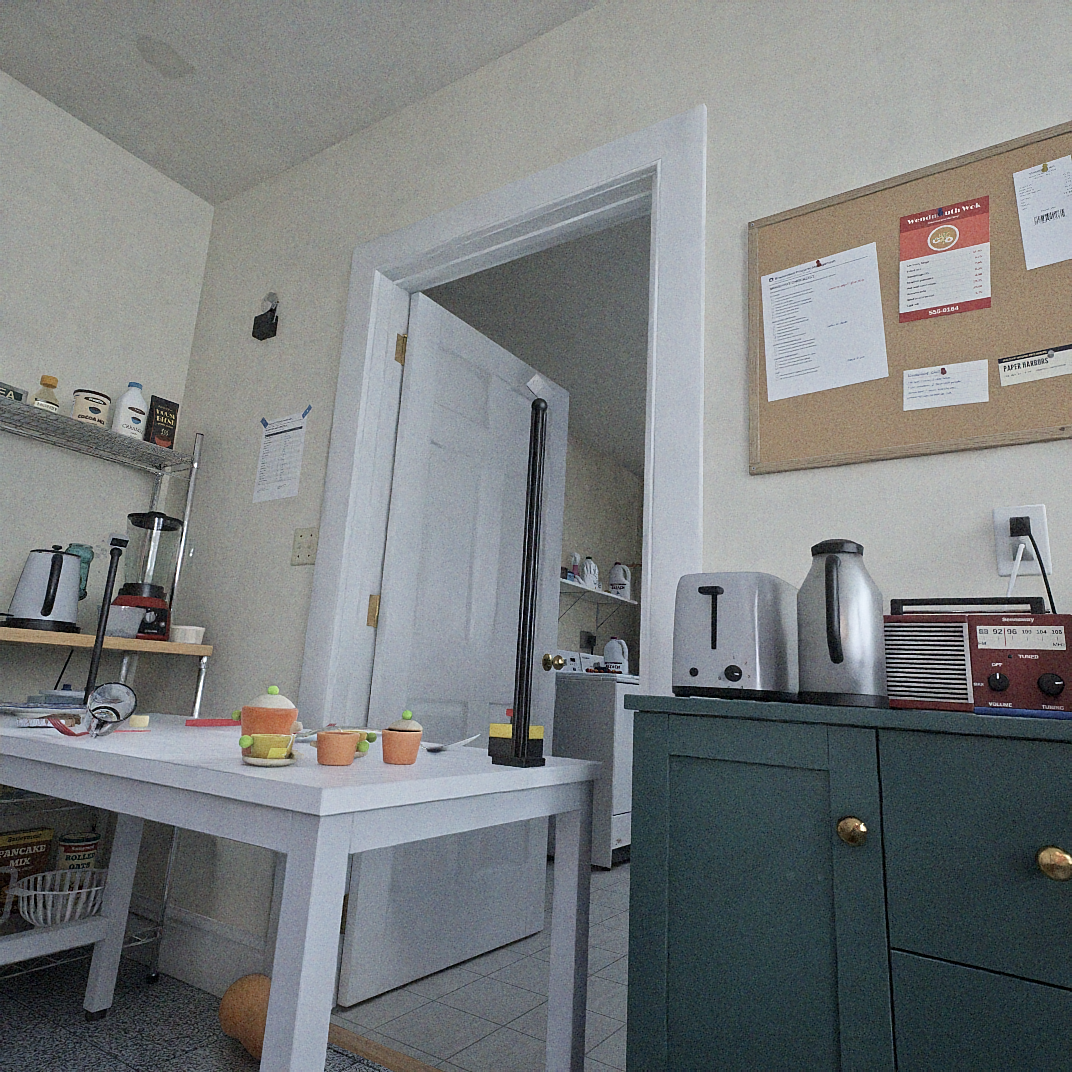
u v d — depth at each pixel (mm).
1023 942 783
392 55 2172
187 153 2632
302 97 2347
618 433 5111
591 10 1987
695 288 1600
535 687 2663
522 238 2016
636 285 3279
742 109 1656
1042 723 803
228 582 2341
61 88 2383
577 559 4963
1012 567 1183
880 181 1427
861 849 881
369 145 2425
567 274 3224
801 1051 879
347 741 967
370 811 818
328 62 2211
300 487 2244
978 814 826
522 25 2050
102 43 2204
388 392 2217
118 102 2422
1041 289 1241
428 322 2348
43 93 2409
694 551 1470
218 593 2358
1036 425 1202
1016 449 1220
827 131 1530
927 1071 805
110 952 1815
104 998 1798
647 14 1873
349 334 2239
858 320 1396
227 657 2261
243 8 2056
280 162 2644
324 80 2276
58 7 2098
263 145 2566
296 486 2253
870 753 897
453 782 923
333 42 2142
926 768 862
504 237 2031
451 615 2330
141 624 2129
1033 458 1204
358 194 2401
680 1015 961
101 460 2481
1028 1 1367
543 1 1978
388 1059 1652
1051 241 1247
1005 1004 781
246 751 982
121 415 2363
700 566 1466
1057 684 934
